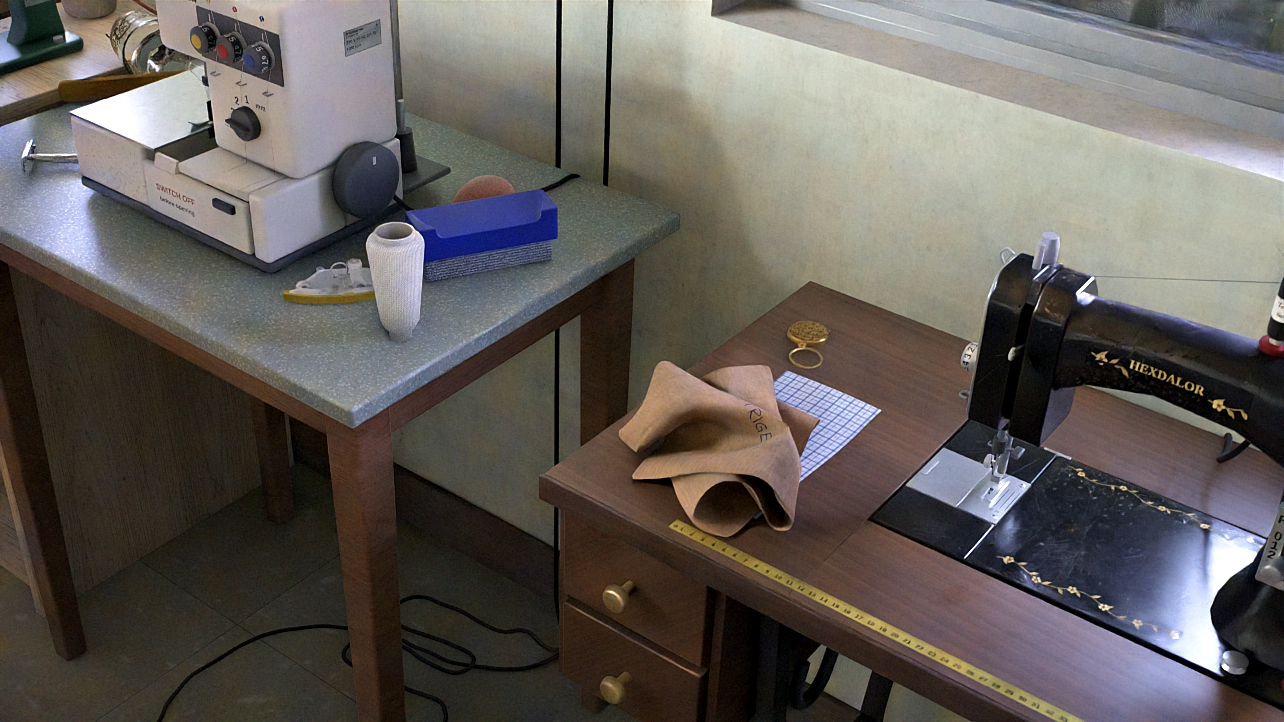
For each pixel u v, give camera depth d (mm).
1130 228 1404
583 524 1229
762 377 1297
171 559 2259
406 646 2112
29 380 1842
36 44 1923
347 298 1453
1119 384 1075
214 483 2331
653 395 1252
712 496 1198
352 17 1446
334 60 1447
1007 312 1098
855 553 1153
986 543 1165
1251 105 1372
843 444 1273
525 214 1517
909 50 1532
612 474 1226
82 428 2077
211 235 1509
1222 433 1436
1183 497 1227
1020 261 1111
